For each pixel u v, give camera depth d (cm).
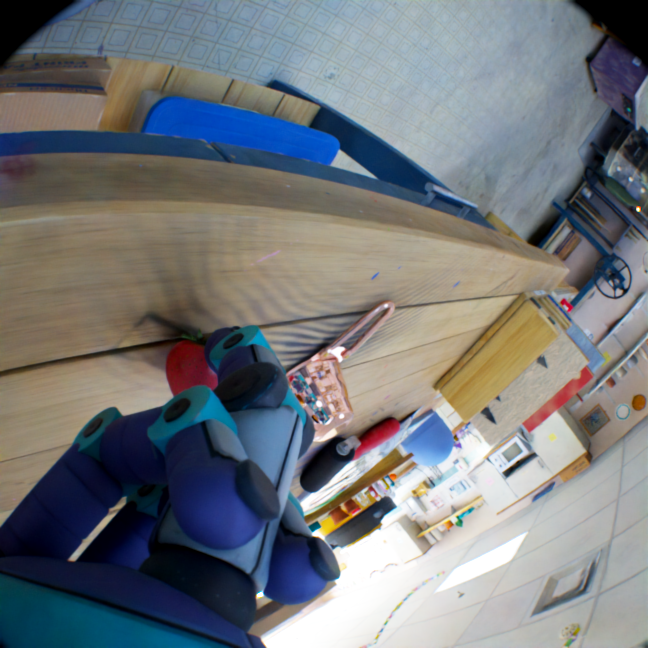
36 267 7.8
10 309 8.0
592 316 357.3
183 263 11.4
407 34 95.2
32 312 8.7
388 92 116.1
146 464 6.3
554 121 191.0
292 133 65.3
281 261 14.3
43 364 10.5
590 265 348.4
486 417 55.2
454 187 194.8
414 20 90.4
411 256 20.1
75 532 6.2
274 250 13.5
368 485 282.3
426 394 60.3
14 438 11.5
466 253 24.4
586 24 114.6
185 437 5.5
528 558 281.1
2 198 6.5
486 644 188.1
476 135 164.7
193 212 10.2
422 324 30.5
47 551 5.6
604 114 219.5
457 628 244.9
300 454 7.9
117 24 51.3
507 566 301.5
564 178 281.2
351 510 267.1
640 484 215.7
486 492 444.1
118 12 48.5
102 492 6.8
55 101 30.4
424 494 547.4
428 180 68.1
